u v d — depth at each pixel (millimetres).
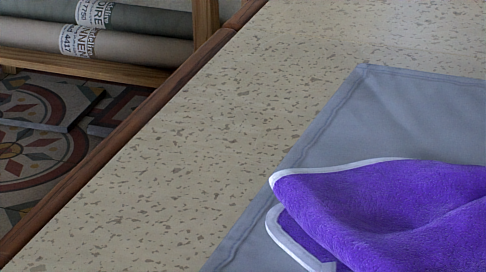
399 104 549
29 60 2457
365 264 398
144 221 463
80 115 2521
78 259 441
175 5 2587
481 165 495
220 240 450
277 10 662
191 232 455
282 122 537
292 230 449
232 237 450
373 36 624
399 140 517
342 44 616
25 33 2465
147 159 509
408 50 607
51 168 2339
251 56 605
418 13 652
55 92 2619
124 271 433
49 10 2460
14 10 2493
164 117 545
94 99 2582
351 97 557
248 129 532
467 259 399
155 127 536
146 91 2574
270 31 636
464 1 666
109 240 452
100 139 2445
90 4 2432
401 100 553
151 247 447
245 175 494
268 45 617
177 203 475
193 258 439
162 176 495
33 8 2473
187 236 453
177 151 515
